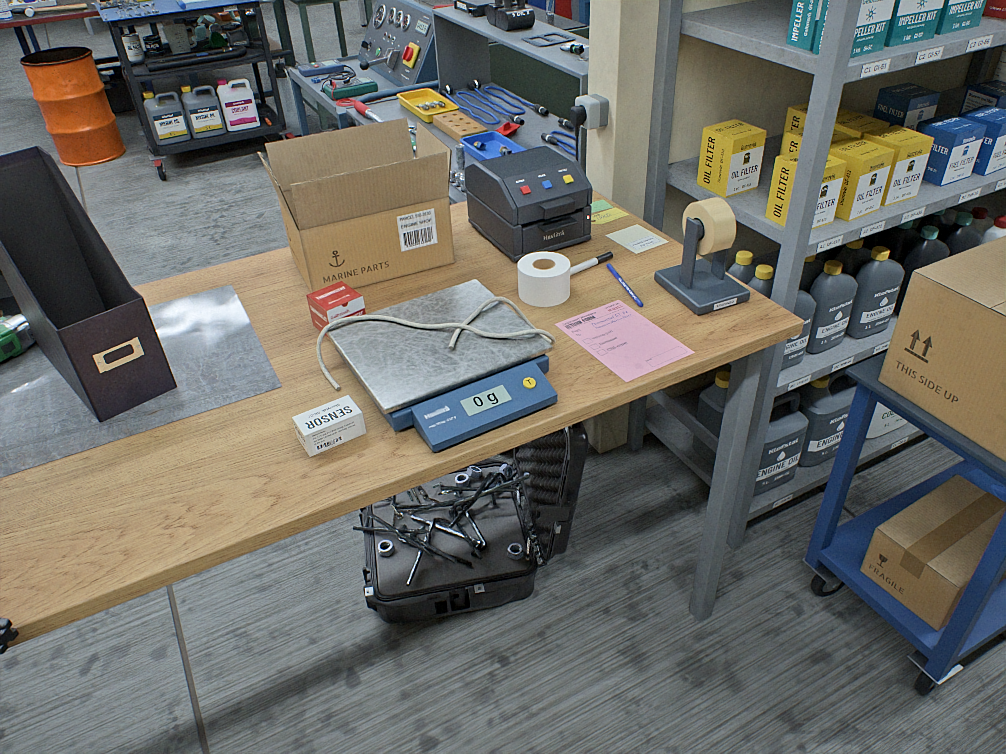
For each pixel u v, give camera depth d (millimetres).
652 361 1292
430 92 2618
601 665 1835
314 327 1417
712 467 2185
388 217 1471
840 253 1878
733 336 1343
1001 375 1276
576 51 2014
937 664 1612
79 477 1119
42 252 1321
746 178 1751
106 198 4184
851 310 1900
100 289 1388
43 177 1273
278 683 1829
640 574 2043
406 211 1481
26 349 1381
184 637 1941
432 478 1125
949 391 1375
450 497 2133
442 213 1517
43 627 934
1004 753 1634
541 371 1220
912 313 1393
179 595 2045
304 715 1762
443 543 2002
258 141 4809
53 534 1032
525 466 2113
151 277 3452
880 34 1392
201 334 1411
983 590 1448
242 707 1783
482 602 1913
